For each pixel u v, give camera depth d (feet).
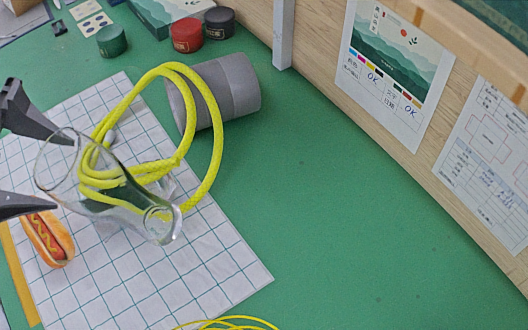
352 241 2.040
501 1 0.672
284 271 1.947
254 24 2.966
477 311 1.770
